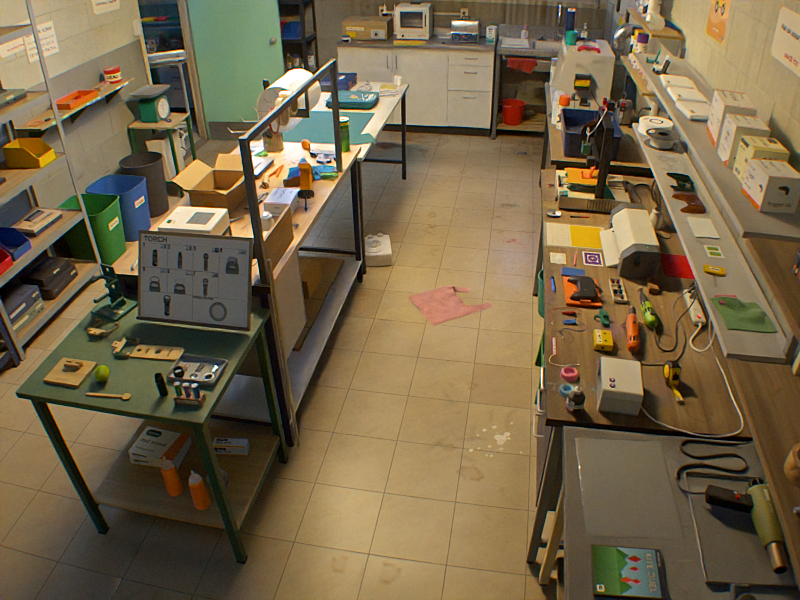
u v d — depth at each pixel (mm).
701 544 1432
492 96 5904
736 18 2146
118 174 4642
